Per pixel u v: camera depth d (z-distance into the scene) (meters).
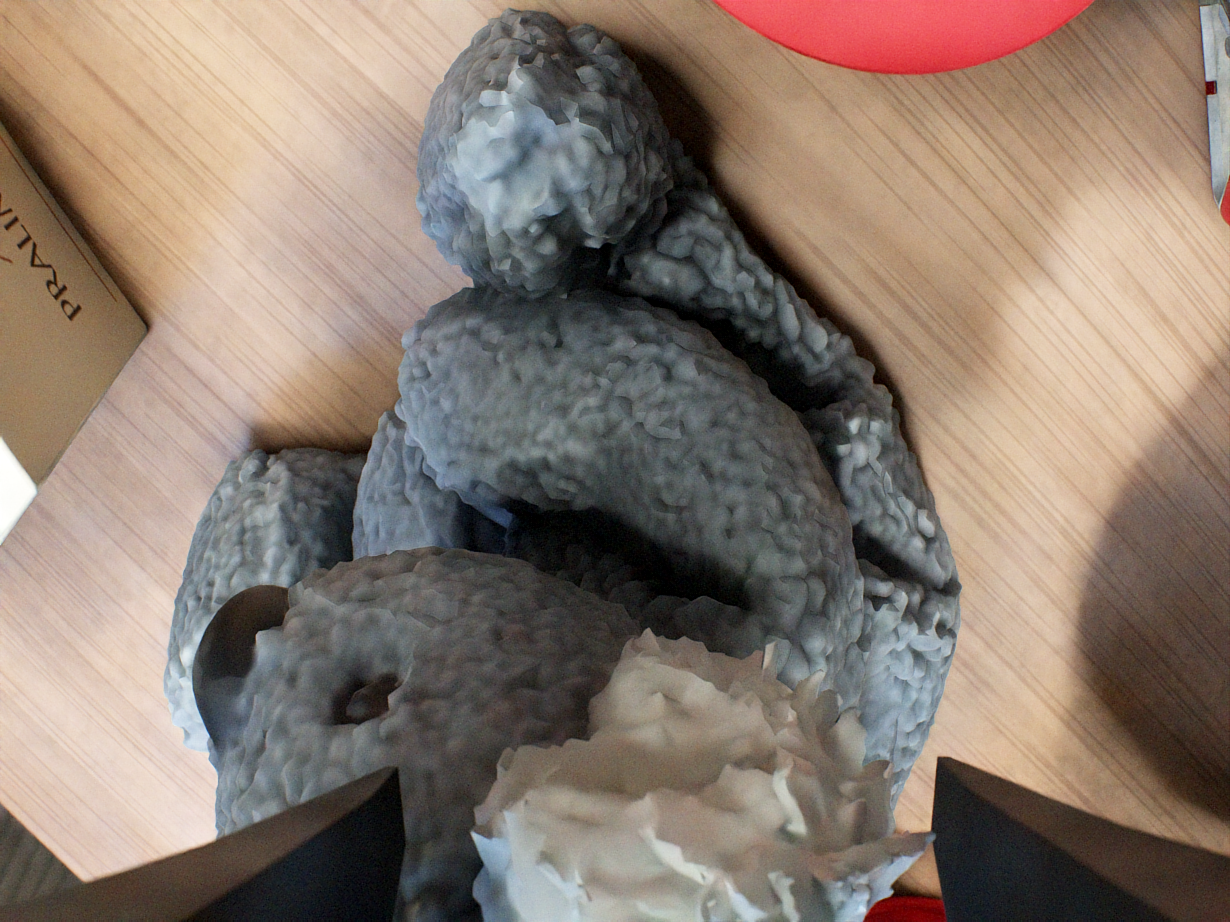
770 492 0.234
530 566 0.223
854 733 0.166
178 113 0.308
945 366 0.307
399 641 0.195
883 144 0.291
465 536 0.287
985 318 0.302
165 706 0.368
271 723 0.189
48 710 0.376
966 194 0.293
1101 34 0.276
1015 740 0.338
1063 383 0.304
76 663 0.368
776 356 0.286
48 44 0.306
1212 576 0.316
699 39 0.289
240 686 0.196
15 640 0.369
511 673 0.183
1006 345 0.303
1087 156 0.286
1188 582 0.317
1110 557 0.317
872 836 0.160
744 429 0.242
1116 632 0.324
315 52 0.299
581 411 0.255
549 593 0.205
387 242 0.313
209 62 0.303
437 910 0.162
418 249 0.313
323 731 0.183
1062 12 0.164
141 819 0.385
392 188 0.308
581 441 0.255
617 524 0.254
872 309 0.304
